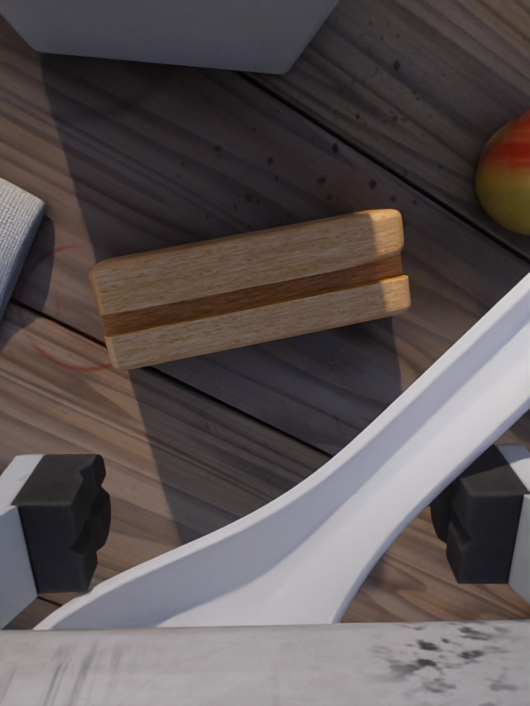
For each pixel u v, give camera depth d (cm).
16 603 8.8
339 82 27.5
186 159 27.4
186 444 31.0
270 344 30.2
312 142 28.0
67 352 28.8
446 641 5.1
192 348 25.5
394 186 29.1
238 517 32.5
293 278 25.4
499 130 27.5
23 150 26.3
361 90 27.7
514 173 25.4
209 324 25.4
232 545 9.7
